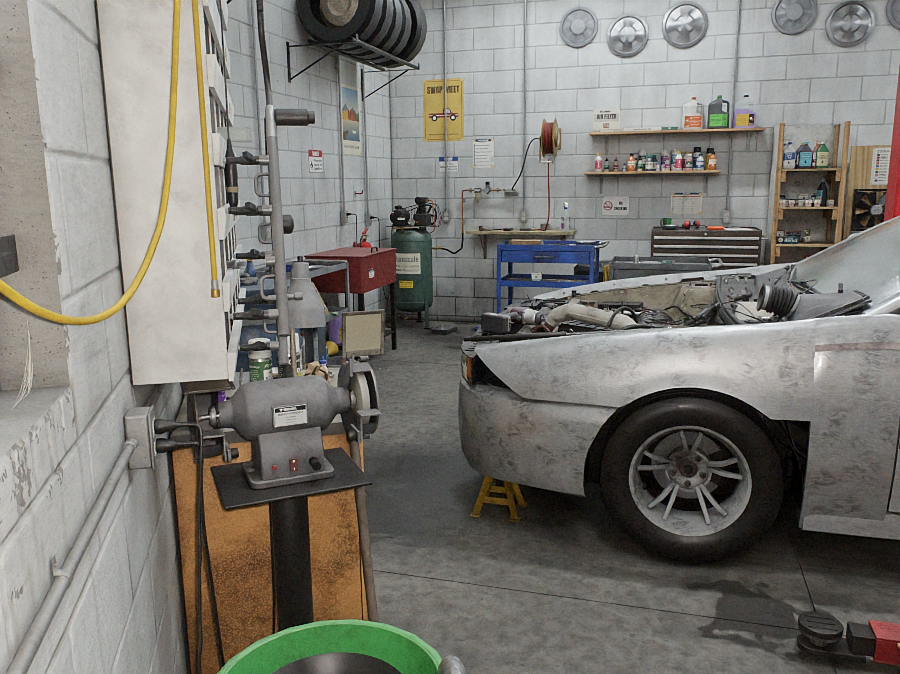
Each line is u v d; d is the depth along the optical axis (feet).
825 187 21.316
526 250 18.442
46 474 3.061
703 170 22.394
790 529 10.385
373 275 19.881
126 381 4.851
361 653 5.635
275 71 18.042
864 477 8.522
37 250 3.389
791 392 8.552
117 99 4.646
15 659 2.515
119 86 4.635
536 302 14.166
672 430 9.205
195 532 6.672
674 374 8.910
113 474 4.119
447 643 7.904
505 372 9.674
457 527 10.561
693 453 9.457
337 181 21.690
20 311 3.420
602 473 9.452
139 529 5.000
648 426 9.138
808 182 22.287
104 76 4.606
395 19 19.548
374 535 10.349
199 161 4.821
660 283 14.273
